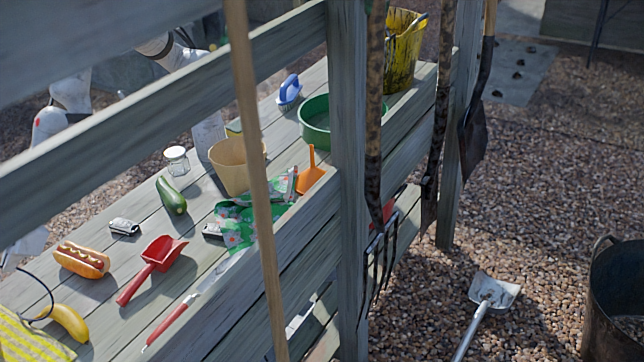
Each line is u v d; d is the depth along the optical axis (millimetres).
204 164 1575
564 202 2715
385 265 1374
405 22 1982
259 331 1186
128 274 1210
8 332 1079
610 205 2671
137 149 766
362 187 1354
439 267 2371
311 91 1946
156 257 1235
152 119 775
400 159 1692
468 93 2017
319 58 4397
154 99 768
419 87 1663
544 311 2141
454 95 2032
